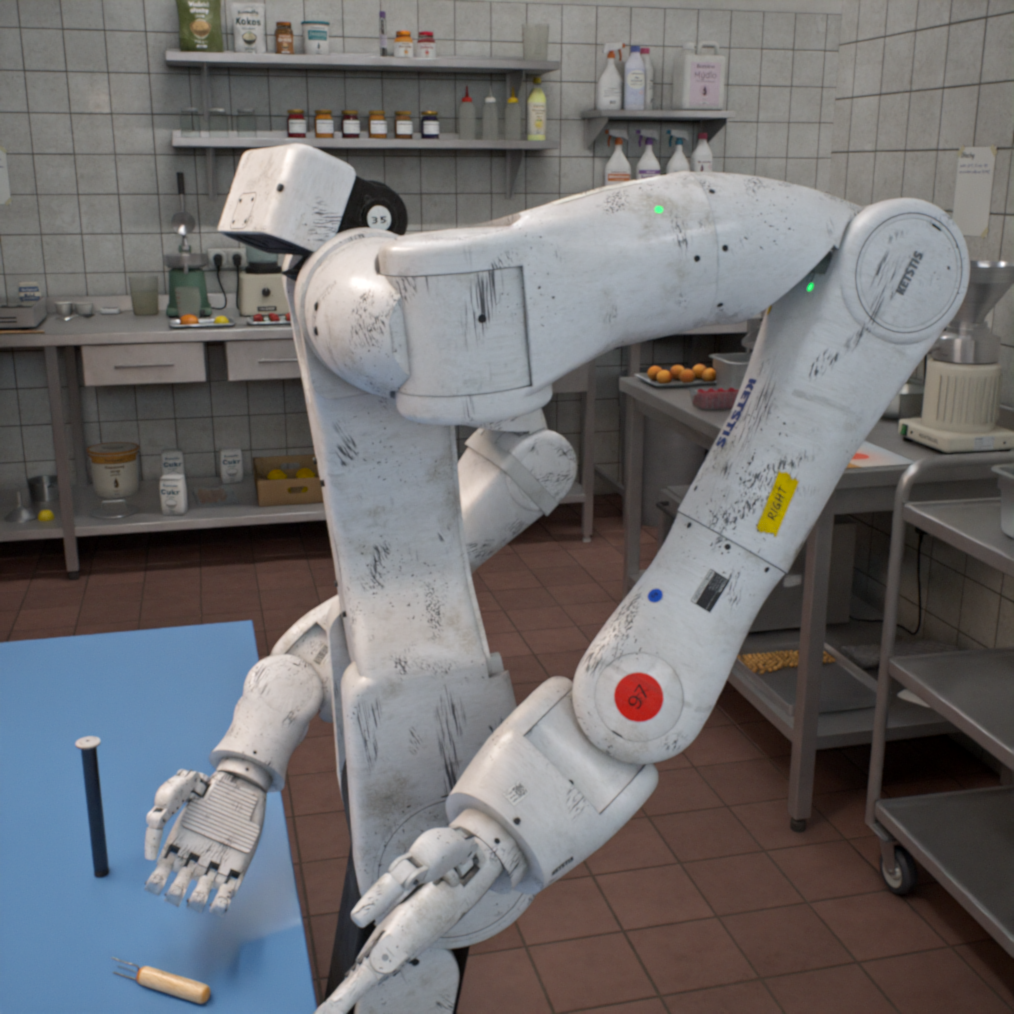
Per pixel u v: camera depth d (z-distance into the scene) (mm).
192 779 1121
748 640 3212
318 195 822
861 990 2209
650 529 5029
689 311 700
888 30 3253
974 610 3049
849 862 2617
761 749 3126
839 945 2337
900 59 3206
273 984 1058
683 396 3305
